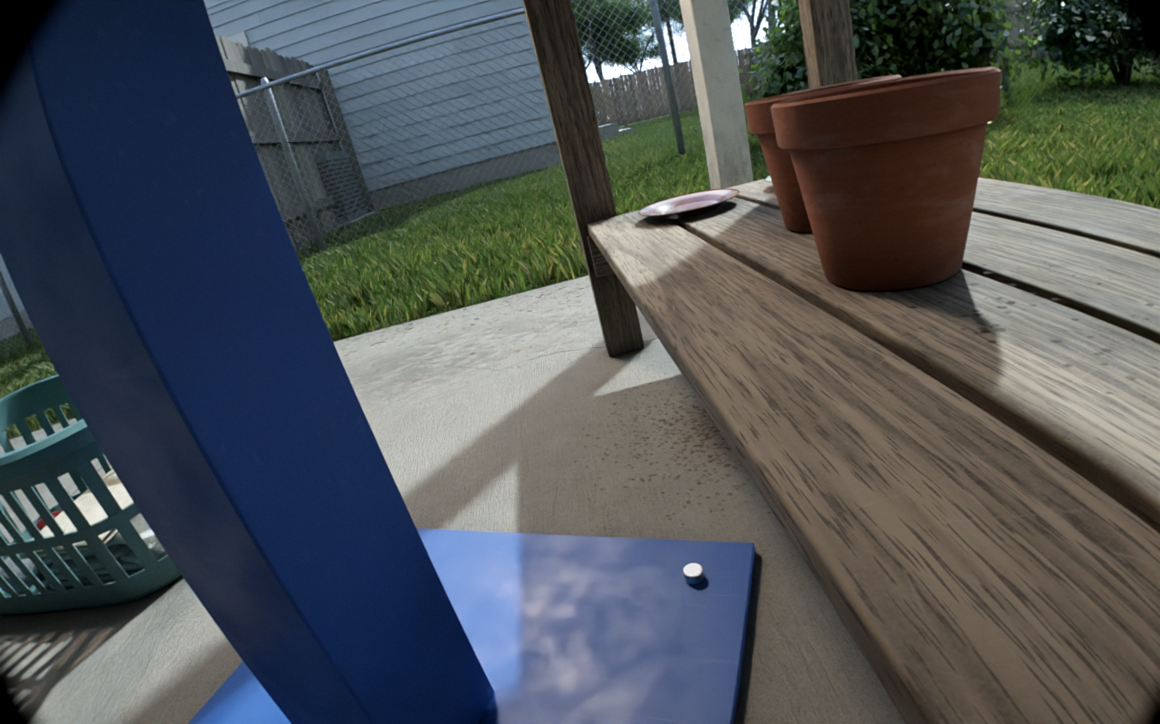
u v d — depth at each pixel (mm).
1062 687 130
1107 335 273
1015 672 139
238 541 274
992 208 522
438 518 718
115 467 286
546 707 428
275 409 285
